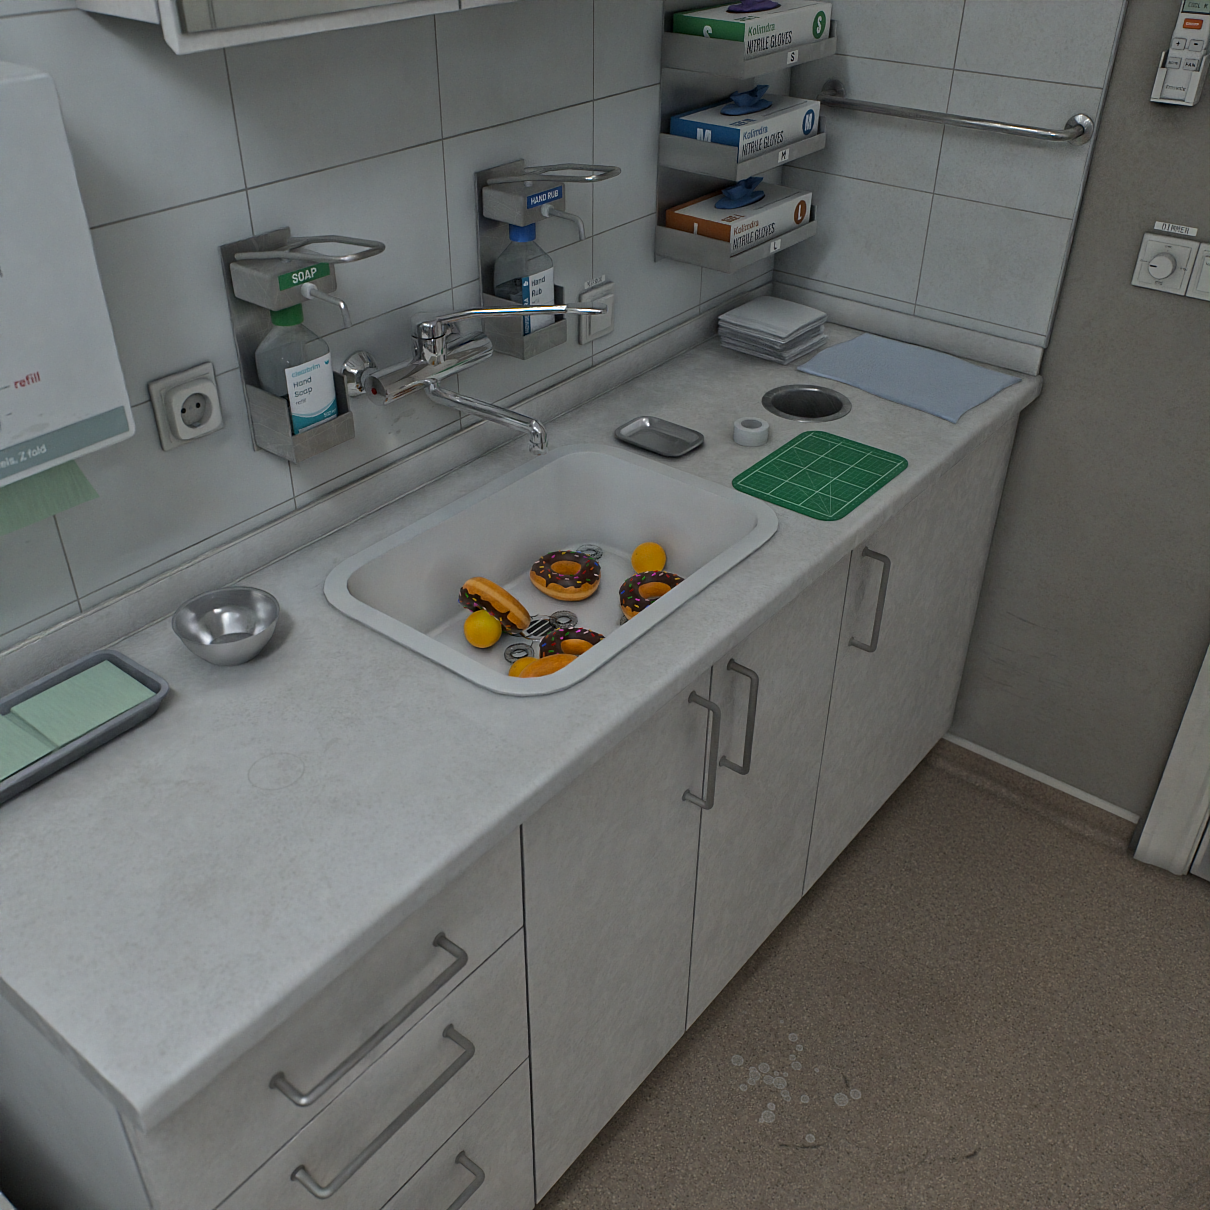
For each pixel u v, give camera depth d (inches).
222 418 54.51
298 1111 43.65
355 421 61.48
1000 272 78.74
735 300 86.26
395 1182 51.26
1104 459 80.19
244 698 51.15
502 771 47.46
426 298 62.36
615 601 67.26
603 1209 68.49
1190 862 89.25
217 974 39.27
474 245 63.76
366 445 62.70
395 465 64.57
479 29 58.80
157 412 51.76
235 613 54.99
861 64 78.57
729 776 64.51
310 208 54.66
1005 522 86.78
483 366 67.72
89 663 51.54
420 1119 51.03
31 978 39.12
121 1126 37.71
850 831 85.85
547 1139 62.47
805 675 68.06
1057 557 85.42
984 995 80.84
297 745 48.66
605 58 66.68
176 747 48.51
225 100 49.49
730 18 67.92
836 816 82.00
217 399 53.27
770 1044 77.51
